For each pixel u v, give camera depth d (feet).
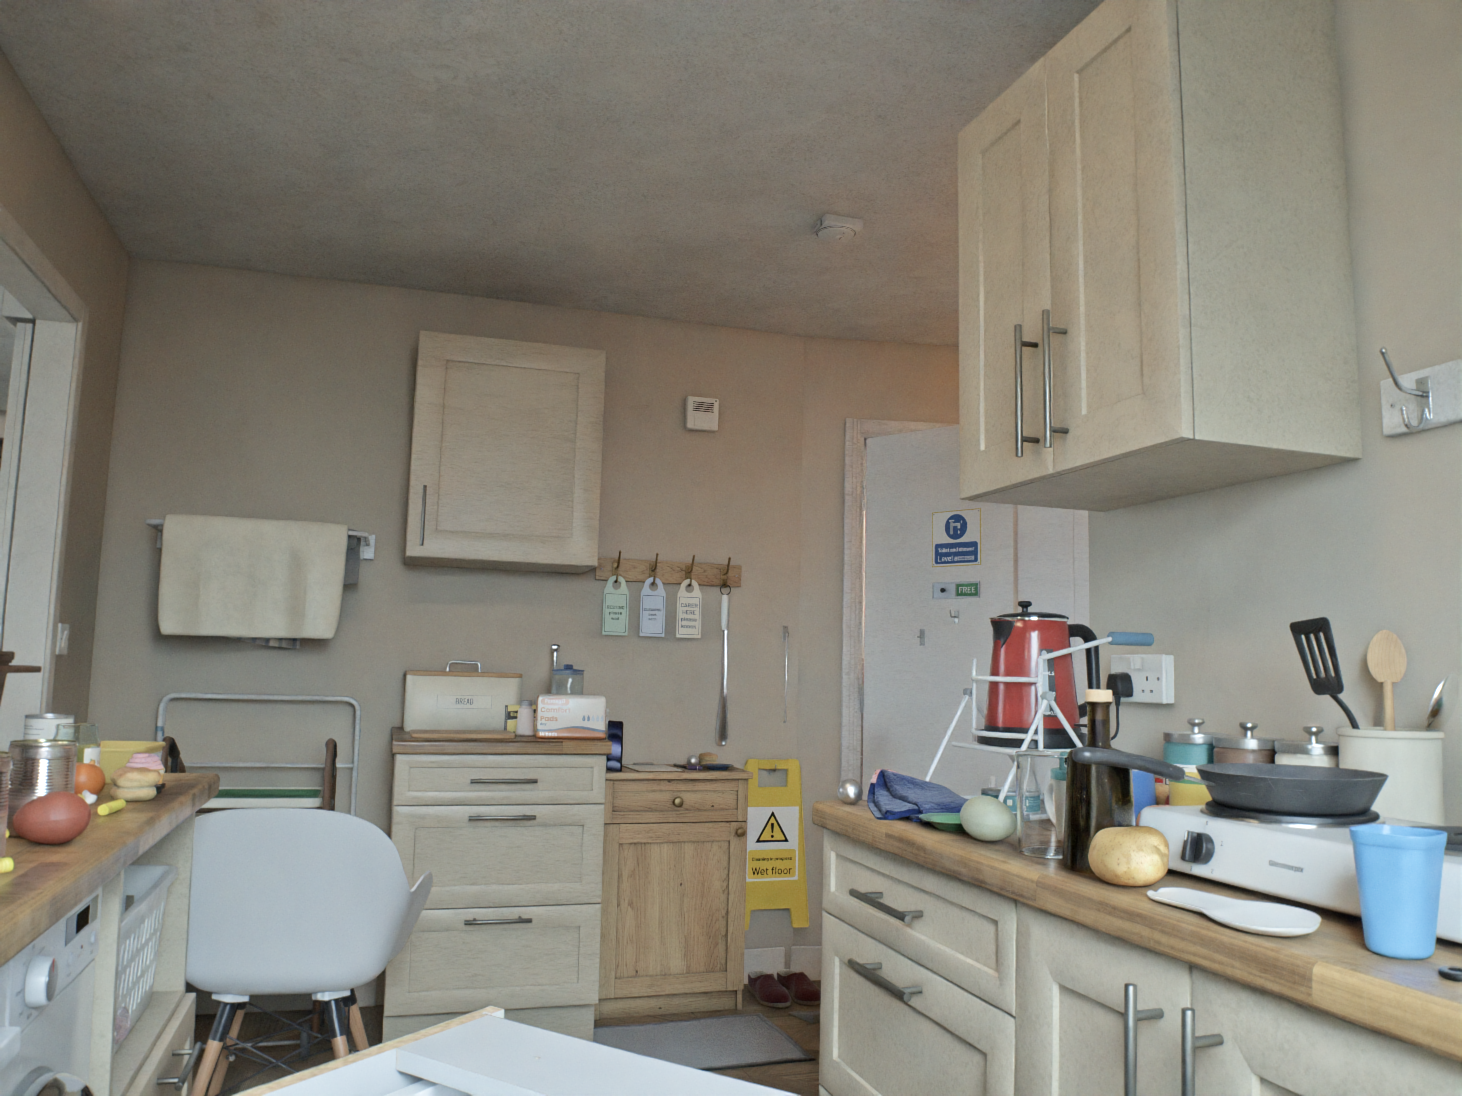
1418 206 4.752
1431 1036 2.404
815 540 13.389
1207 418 4.722
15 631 9.199
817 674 13.208
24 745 4.053
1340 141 5.161
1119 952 3.578
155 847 6.333
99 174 9.334
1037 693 5.718
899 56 7.330
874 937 5.348
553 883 10.184
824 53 7.321
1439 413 4.545
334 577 10.480
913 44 7.180
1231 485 5.794
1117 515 6.717
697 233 10.481
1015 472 5.943
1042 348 5.755
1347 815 3.675
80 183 9.395
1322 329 4.991
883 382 13.716
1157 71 4.947
